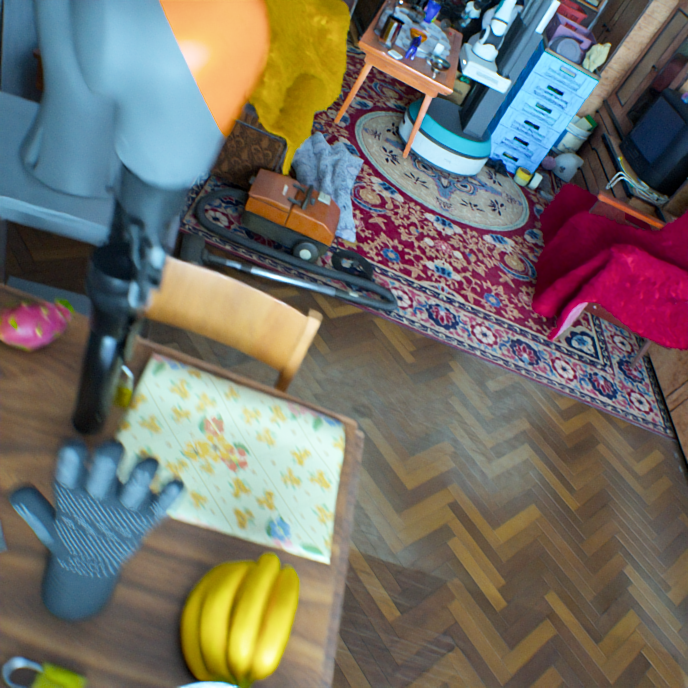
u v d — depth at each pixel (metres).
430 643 1.796
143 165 0.613
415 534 2.031
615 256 2.764
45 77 1.196
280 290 2.579
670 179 3.952
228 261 2.488
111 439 0.597
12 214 1.252
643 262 2.759
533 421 2.673
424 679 1.717
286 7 2.729
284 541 0.975
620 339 3.461
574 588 2.148
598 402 2.958
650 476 2.745
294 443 1.103
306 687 0.847
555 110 4.134
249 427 1.087
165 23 0.514
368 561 1.894
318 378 2.327
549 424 2.704
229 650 0.775
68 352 1.052
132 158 0.613
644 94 4.591
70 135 1.240
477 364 2.785
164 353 1.134
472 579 2.003
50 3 1.079
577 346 3.225
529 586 2.076
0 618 0.758
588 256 3.015
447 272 3.197
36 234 2.240
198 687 0.719
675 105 3.918
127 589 0.839
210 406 1.076
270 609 0.814
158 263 0.678
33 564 0.813
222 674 0.779
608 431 2.845
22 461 0.897
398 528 2.020
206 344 2.216
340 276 2.751
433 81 3.537
